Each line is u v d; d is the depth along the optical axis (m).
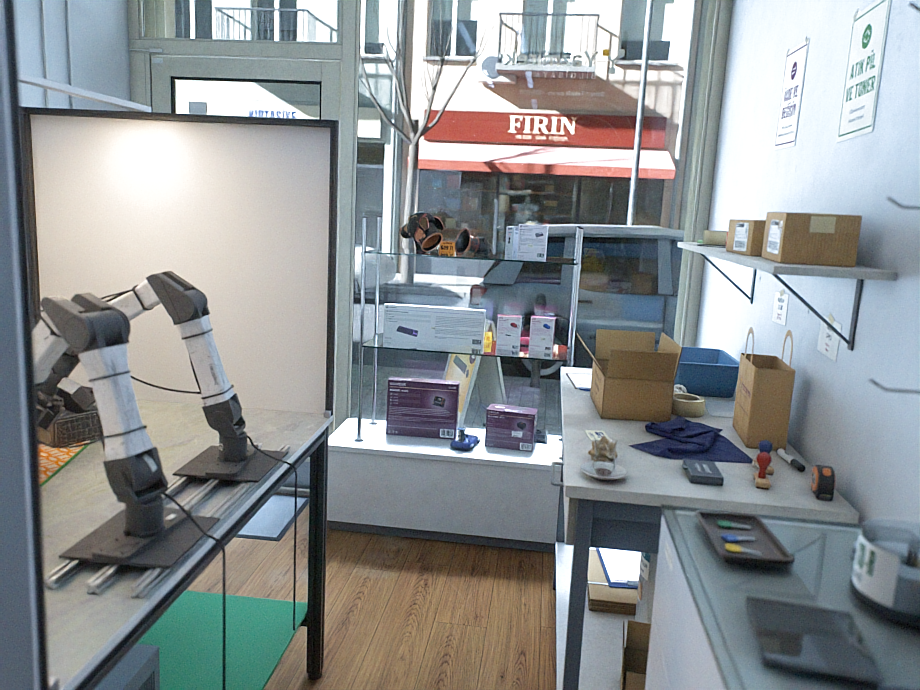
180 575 1.280
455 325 3.321
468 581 2.983
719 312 2.980
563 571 2.667
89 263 2.238
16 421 0.852
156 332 2.252
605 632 2.295
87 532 1.397
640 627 2.050
